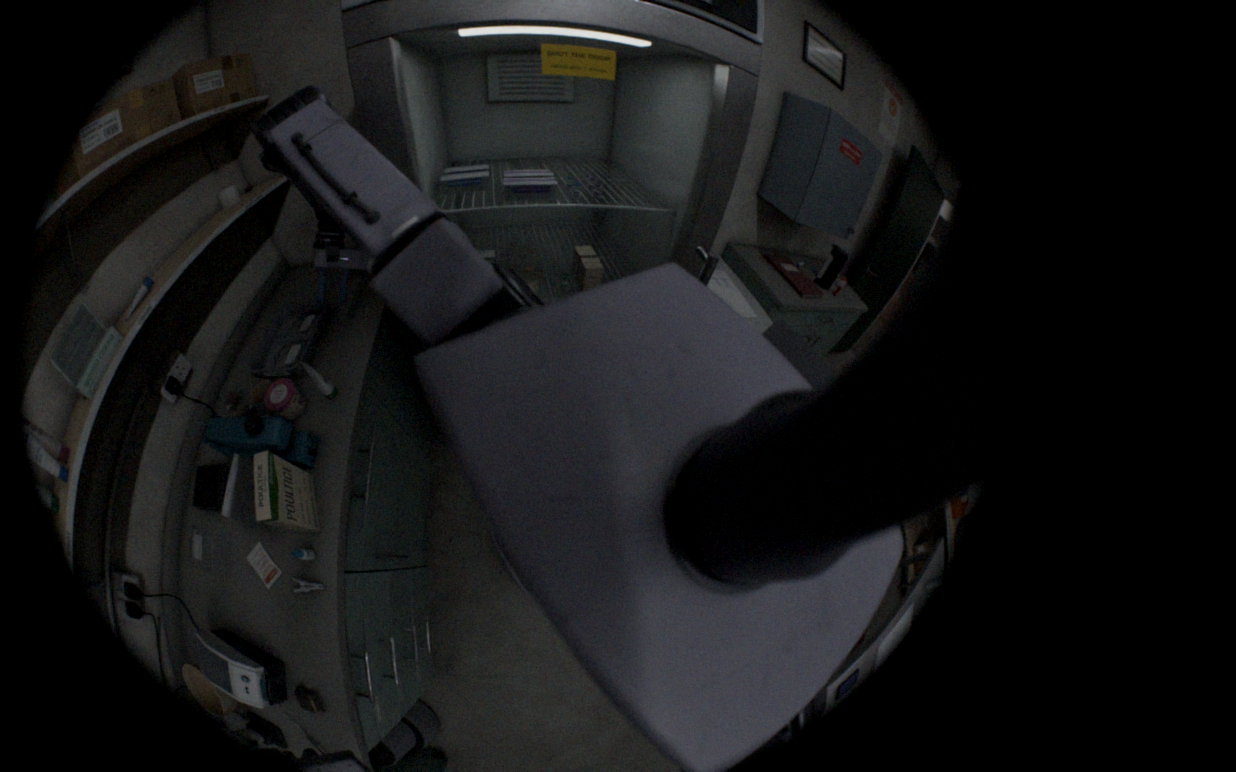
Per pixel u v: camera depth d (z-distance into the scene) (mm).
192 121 263
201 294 631
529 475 107
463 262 214
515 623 942
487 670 776
